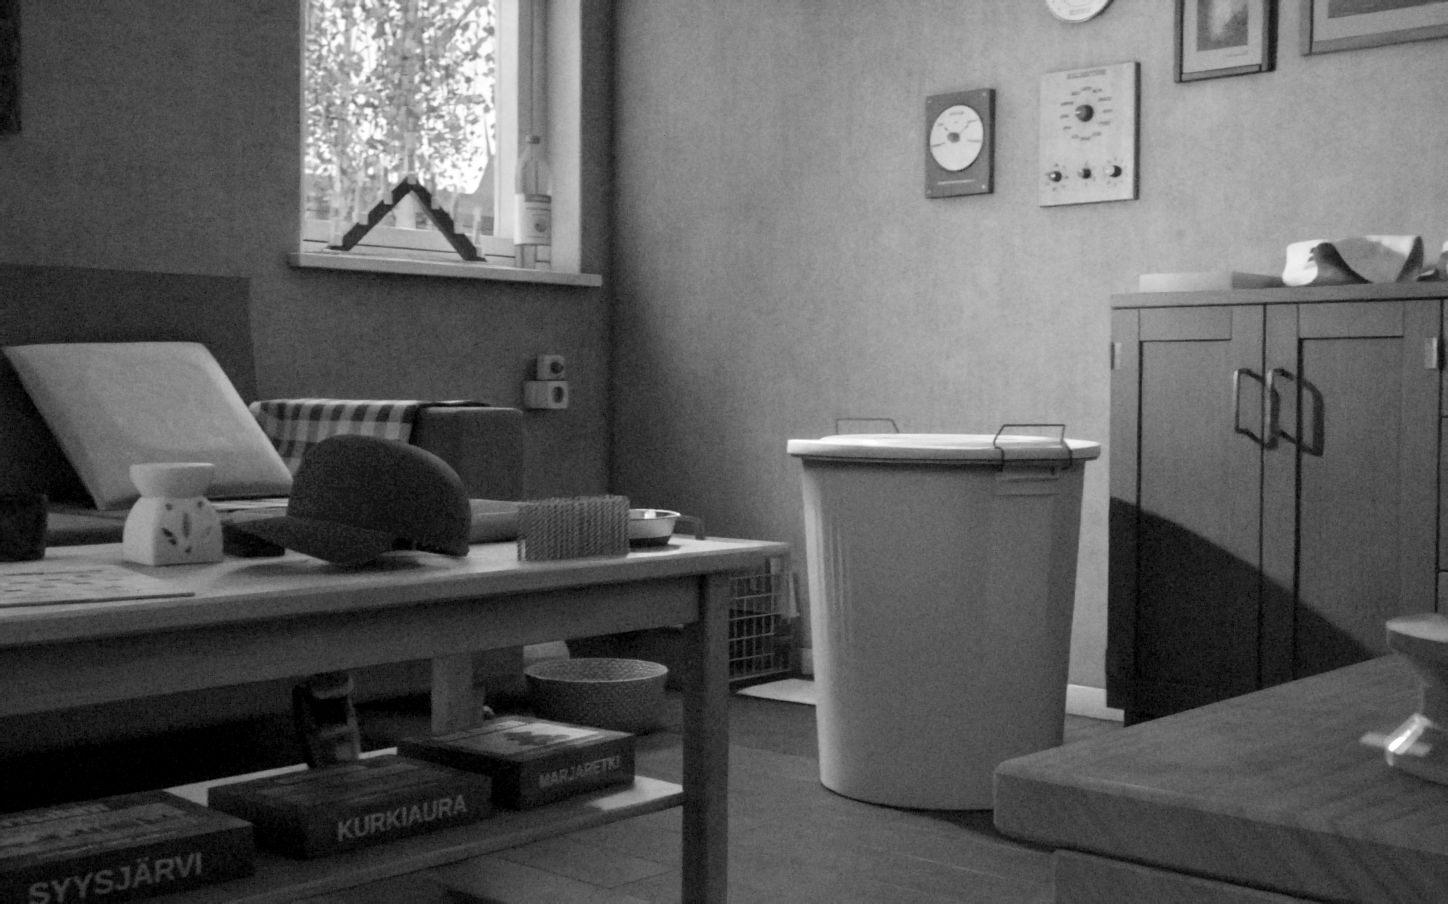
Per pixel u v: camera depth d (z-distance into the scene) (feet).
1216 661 9.352
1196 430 9.409
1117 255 10.979
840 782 8.913
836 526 8.771
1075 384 11.199
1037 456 8.456
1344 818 1.492
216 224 11.432
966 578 8.496
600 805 6.403
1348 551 8.852
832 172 12.522
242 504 9.122
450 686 7.607
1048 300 11.325
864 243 12.337
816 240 12.633
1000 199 11.561
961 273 11.782
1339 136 9.999
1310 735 1.854
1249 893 1.530
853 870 7.544
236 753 9.873
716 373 13.323
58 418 9.167
